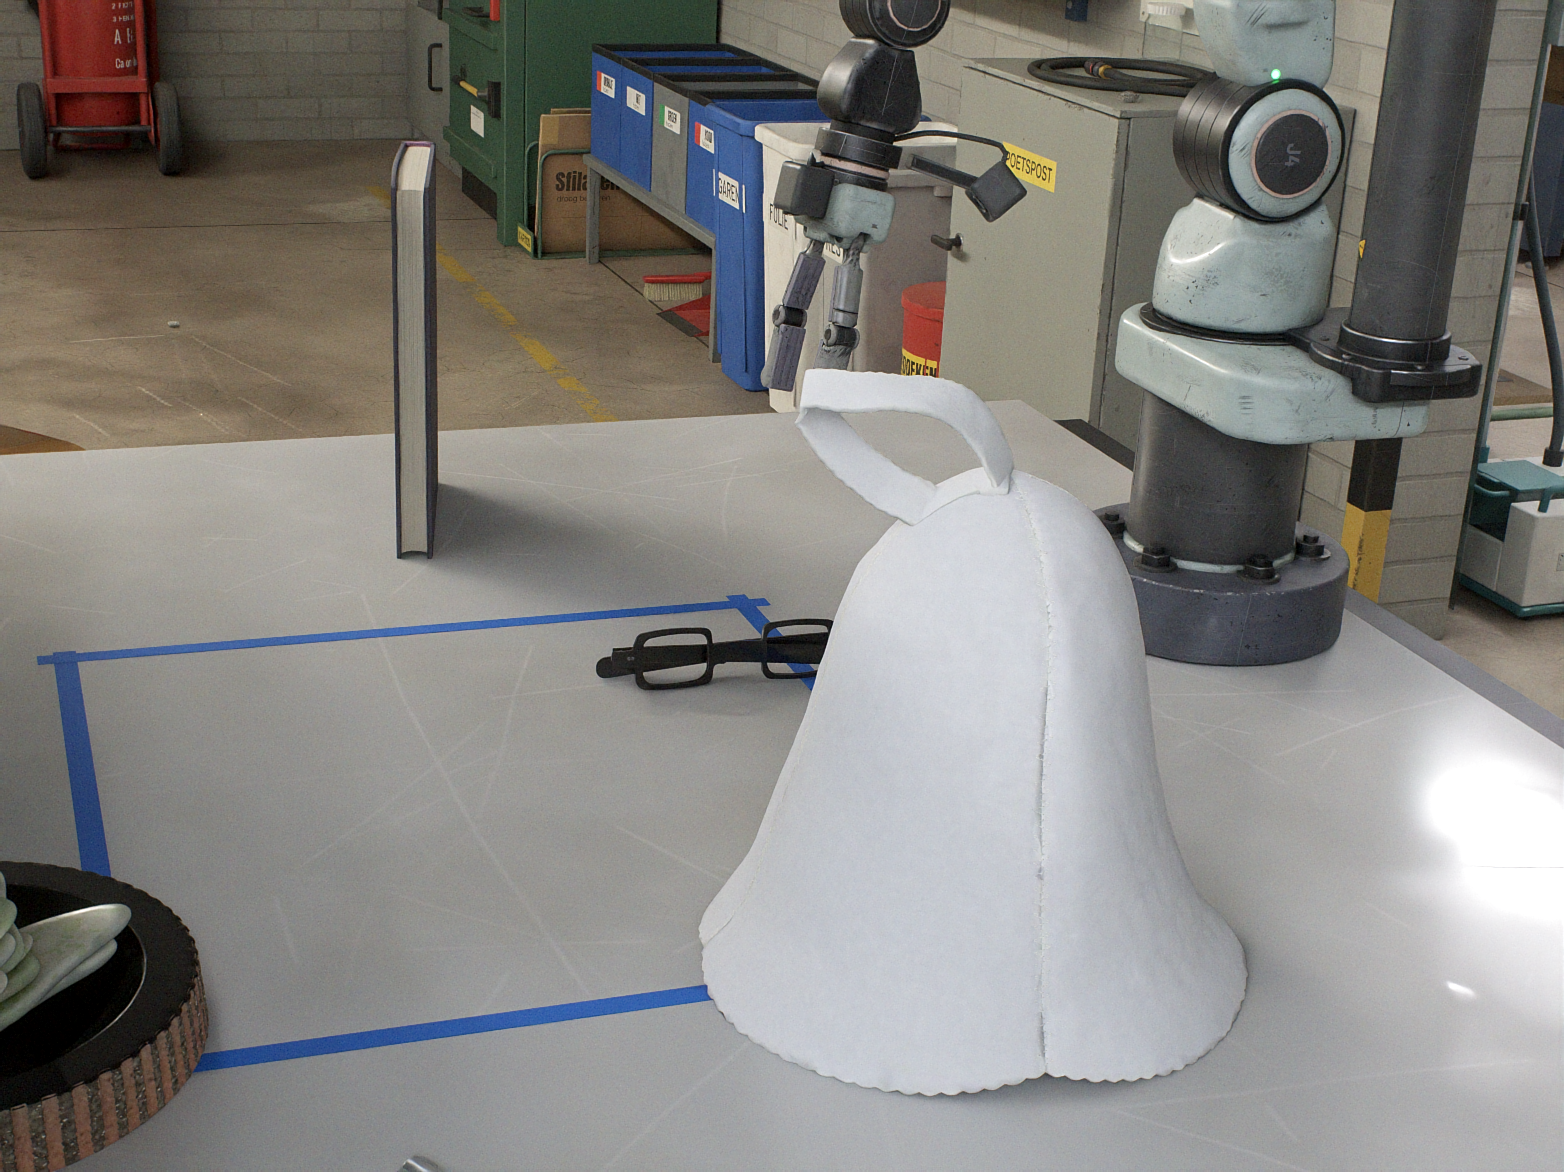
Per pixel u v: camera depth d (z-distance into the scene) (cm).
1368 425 122.2
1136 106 349.3
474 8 641.3
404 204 132.7
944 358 412.6
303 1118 83.6
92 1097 80.4
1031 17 461.7
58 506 146.1
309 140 802.8
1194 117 126.5
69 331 528.6
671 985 93.7
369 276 595.6
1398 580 374.5
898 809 87.5
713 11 635.0
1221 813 111.7
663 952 96.3
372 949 95.3
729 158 494.3
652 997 92.7
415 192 132.6
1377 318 120.7
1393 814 112.5
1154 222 353.7
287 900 98.9
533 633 129.5
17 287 566.0
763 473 159.9
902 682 87.2
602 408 489.5
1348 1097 88.3
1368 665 131.1
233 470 154.8
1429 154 117.0
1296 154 123.5
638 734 117.1
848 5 116.9
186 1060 85.3
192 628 127.8
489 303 573.8
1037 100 369.7
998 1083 86.8
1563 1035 93.4
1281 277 125.3
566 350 534.1
